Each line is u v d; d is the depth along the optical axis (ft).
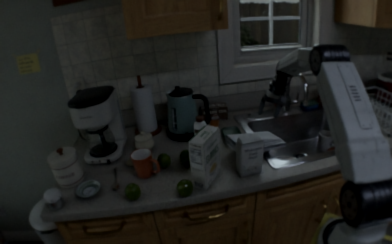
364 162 1.146
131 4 2.510
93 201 2.534
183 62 3.934
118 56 3.709
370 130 1.226
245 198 2.834
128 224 2.739
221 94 4.299
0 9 3.006
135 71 3.864
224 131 3.732
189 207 2.762
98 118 2.900
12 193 4.510
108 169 3.087
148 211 2.512
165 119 4.284
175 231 2.882
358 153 1.165
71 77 3.710
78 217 2.406
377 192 1.047
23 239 5.114
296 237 3.479
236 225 3.028
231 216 2.939
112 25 3.483
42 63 3.538
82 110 2.809
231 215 2.917
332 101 1.385
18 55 3.392
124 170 3.045
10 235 4.999
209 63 4.013
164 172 2.950
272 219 3.149
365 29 4.171
